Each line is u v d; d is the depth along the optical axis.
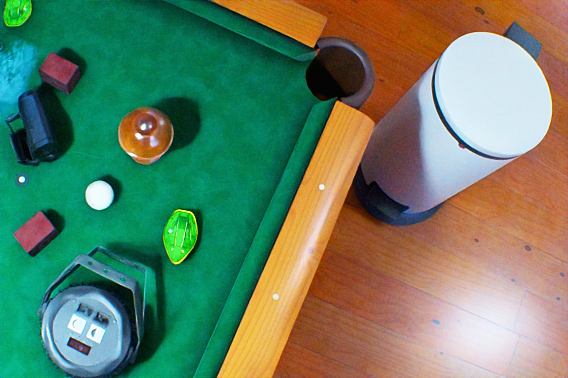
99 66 1.342
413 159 1.845
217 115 1.368
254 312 1.238
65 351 1.097
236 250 1.308
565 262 2.318
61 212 1.253
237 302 1.241
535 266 2.286
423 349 2.126
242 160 1.355
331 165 1.341
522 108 1.610
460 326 2.172
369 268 2.157
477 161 1.654
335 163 1.344
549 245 2.320
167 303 1.254
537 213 2.341
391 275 2.166
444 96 1.579
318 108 1.372
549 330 2.237
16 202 1.238
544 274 2.287
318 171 1.332
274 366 1.235
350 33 2.360
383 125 2.023
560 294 2.282
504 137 1.580
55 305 1.113
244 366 1.209
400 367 2.096
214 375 1.196
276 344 1.237
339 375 2.050
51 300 1.119
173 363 1.228
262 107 1.393
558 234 2.340
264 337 1.230
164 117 1.212
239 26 1.383
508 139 1.581
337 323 2.091
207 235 1.303
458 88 1.585
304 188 1.318
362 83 1.424
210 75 1.387
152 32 1.385
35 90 1.229
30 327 1.186
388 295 2.147
